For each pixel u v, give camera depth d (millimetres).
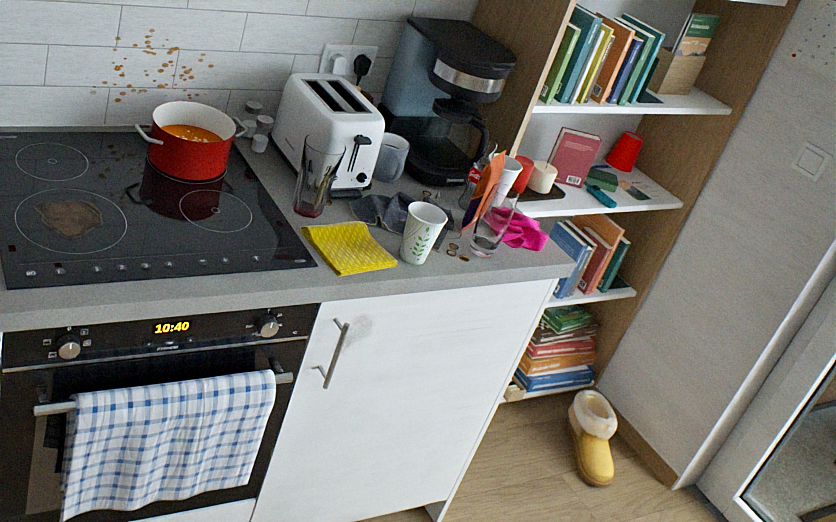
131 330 1467
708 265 2400
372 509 2068
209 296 1464
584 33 1986
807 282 2132
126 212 1631
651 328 2580
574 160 2356
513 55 1913
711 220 2392
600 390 2760
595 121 2514
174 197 1713
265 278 1542
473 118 1959
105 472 1522
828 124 2084
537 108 2015
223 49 1944
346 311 1646
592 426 2493
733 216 2328
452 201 1943
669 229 2492
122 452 1505
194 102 1893
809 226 2128
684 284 2473
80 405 1425
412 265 1675
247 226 1672
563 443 2592
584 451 2504
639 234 2593
